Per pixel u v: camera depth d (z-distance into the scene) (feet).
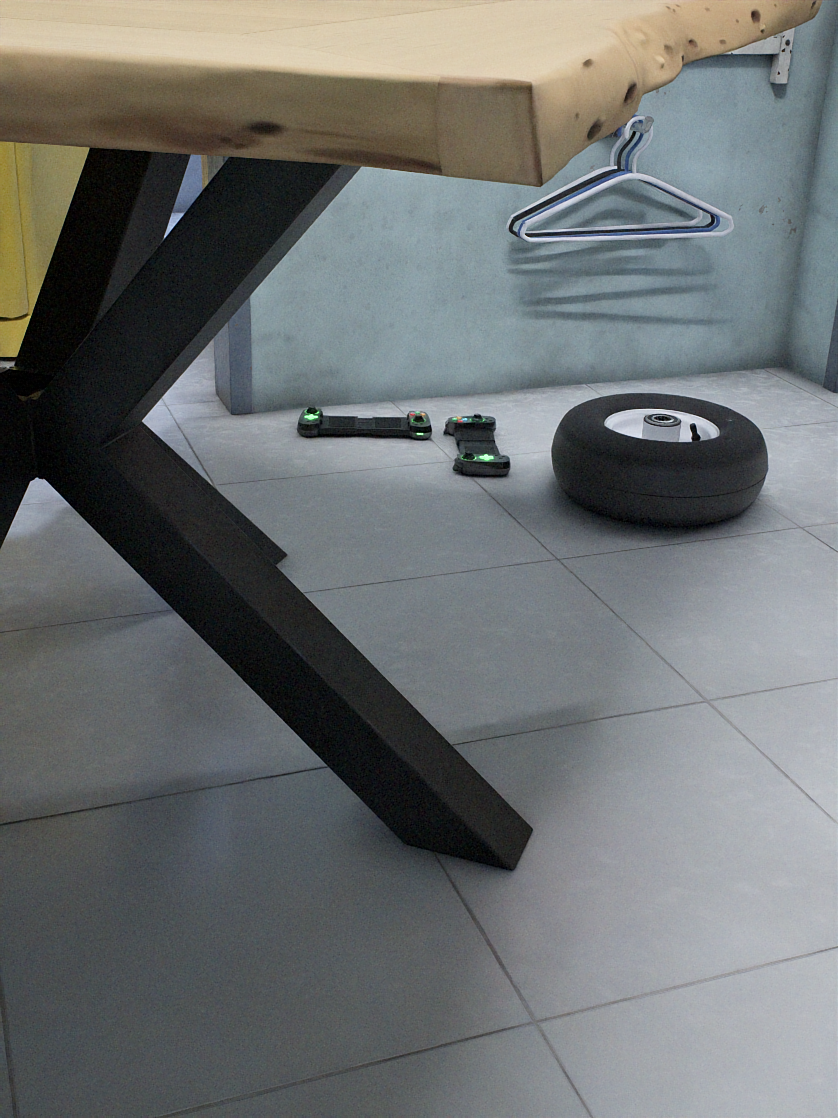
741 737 4.908
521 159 1.570
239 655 4.191
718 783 4.637
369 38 1.995
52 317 4.389
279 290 7.720
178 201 13.210
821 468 7.418
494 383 8.440
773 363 9.105
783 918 4.013
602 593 5.937
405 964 3.784
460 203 7.880
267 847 4.240
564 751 4.787
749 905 4.061
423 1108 3.330
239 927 3.902
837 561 6.319
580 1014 3.632
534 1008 3.647
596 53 1.909
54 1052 3.458
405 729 4.227
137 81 1.655
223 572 4.099
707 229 8.188
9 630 5.467
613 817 4.440
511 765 4.696
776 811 4.501
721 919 4.000
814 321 8.769
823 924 3.995
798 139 8.474
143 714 4.923
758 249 8.700
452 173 1.619
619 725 4.955
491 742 4.825
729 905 4.058
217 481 6.979
